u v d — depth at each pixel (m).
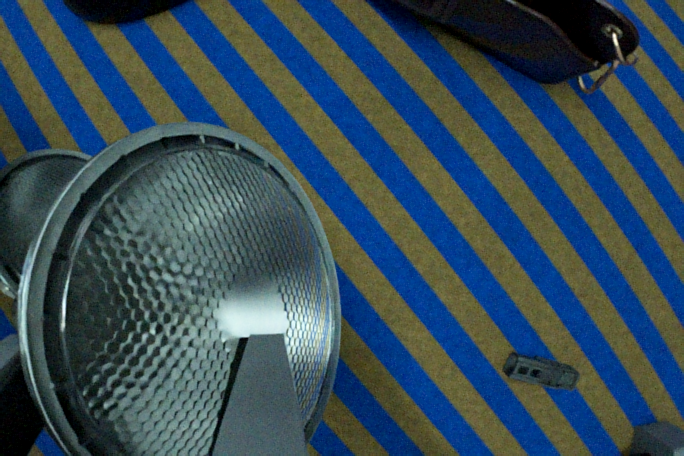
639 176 0.245
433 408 0.245
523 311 0.246
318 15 0.255
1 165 0.259
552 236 0.246
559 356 0.244
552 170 0.247
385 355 0.247
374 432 0.246
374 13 0.254
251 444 0.064
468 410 0.245
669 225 0.244
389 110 0.251
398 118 0.251
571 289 0.245
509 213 0.248
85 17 0.248
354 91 0.252
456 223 0.248
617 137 0.247
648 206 0.245
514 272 0.246
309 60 0.254
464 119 0.250
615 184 0.246
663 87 0.246
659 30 0.248
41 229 0.073
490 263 0.247
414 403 0.246
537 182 0.248
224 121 0.254
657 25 0.248
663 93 0.246
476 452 0.244
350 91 0.252
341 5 0.254
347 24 0.254
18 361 0.088
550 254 0.246
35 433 0.087
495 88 0.250
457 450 0.244
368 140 0.251
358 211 0.250
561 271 0.246
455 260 0.248
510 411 0.244
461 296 0.247
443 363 0.246
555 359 0.244
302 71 0.254
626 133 0.247
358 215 0.250
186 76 0.256
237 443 0.064
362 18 0.254
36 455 0.252
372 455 0.246
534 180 0.248
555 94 0.249
